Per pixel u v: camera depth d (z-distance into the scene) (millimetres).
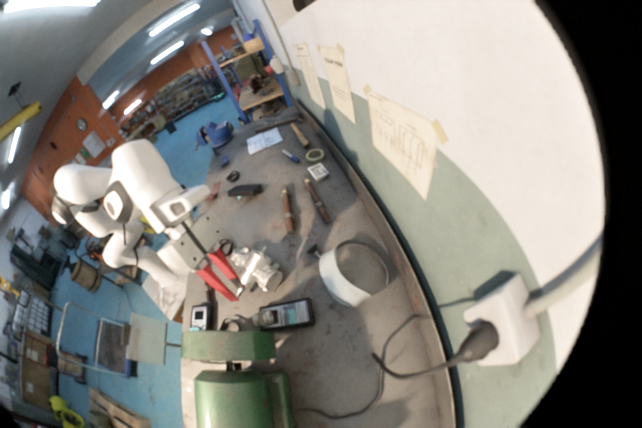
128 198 285
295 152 886
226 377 221
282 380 290
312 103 862
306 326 399
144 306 1682
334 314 394
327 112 680
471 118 109
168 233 317
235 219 735
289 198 702
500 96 60
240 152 1095
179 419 761
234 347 239
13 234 2249
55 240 4177
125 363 1069
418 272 336
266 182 814
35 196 3156
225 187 908
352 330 352
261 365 363
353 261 464
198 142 1288
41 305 2140
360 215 544
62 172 319
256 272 470
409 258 375
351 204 582
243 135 1255
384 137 333
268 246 598
